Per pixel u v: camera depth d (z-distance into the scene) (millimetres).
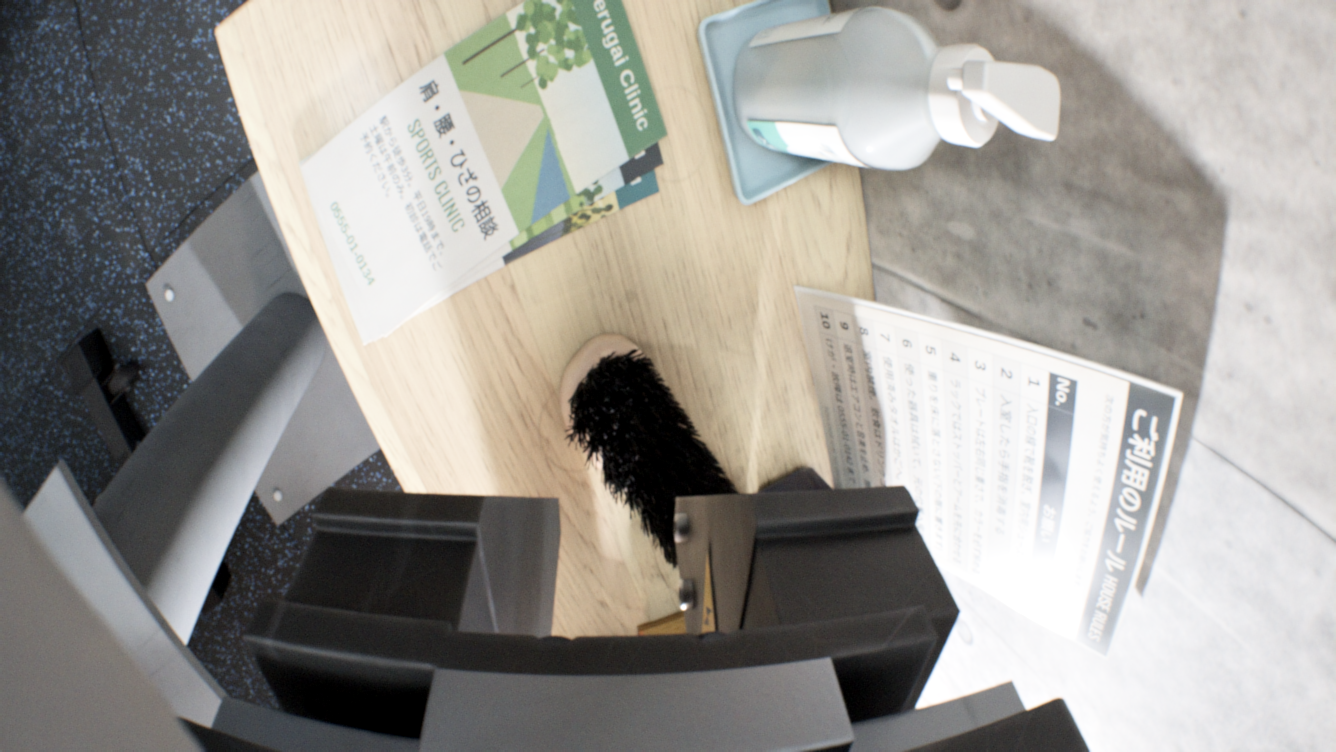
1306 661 114
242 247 753
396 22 243
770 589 60
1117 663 264
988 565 320
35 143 467
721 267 368
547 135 294
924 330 284
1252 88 104
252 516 906
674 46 307
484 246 301
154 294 690
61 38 441
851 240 403
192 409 442
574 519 387
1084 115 193
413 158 269
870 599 59
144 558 287
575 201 314
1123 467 203
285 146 238
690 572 125
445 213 286
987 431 275
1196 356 170
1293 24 75
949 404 292
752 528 68
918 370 302
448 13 253
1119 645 260
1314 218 92
